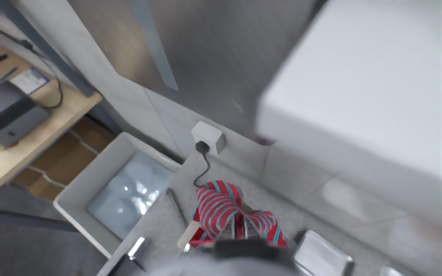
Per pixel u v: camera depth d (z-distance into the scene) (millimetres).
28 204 1698
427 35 77
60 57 837
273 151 477
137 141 1152
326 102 64
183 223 660
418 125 58
